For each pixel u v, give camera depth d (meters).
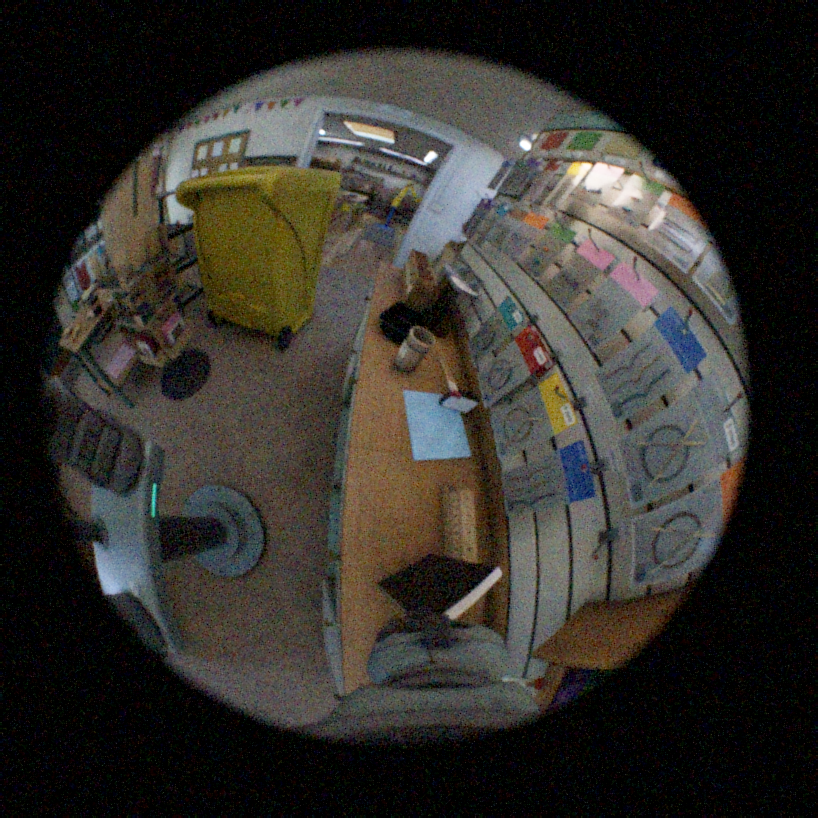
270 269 0.886
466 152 1.020
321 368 1.545
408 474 0.476
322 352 1.626
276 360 1.424
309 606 0.701
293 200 0.614
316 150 3.204
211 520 0.608
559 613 0.174
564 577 0.220
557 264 0.394
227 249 0.771
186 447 0.853
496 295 0.647
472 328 0.769
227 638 0.330
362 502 0.403
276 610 0.610
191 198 0.385
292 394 1.346
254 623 0.495
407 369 0.629
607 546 0.175
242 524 0.781
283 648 0.452
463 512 0.398
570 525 0.274
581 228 0.283
